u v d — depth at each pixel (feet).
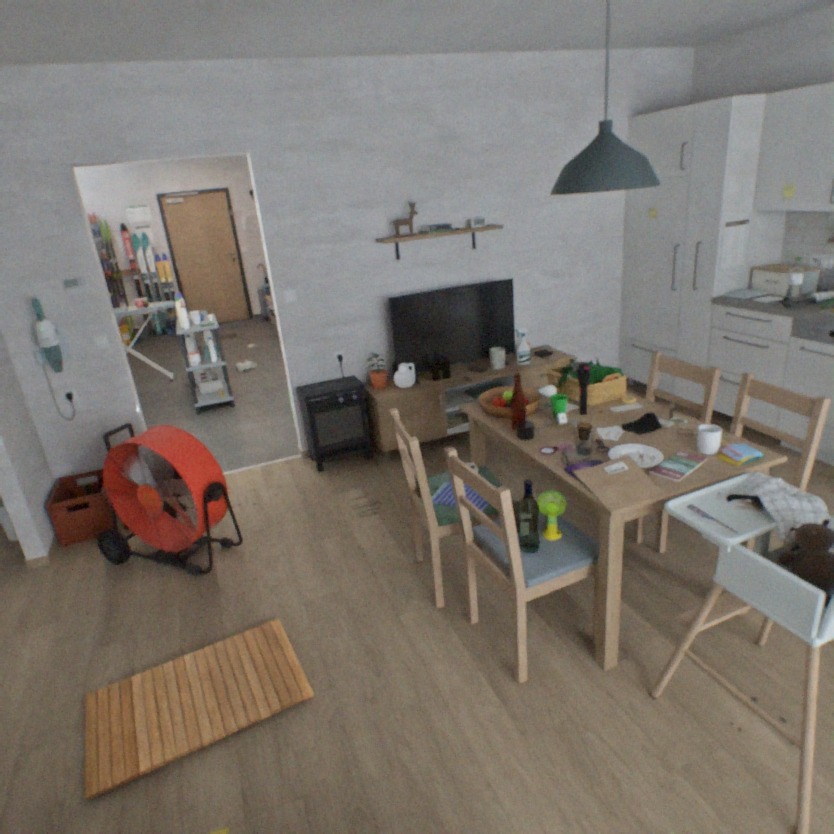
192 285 30.325
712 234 12.990
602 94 14.153
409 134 12.835
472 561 8.111
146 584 10.124
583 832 5.692
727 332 13.171
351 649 8.244
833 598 4.985
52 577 10.585
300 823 6.028
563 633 8.156
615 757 6.381
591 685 7.296
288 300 13.009
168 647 8.622
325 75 11.881
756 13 11.711
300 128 12.024
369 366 13.620
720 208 12.658
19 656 8.736
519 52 13.128
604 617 7.206
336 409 13.175
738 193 12.646
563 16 10.477
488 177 13.786
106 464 10.269
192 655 8.247
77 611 9.606
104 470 10.295
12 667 8.533
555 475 7.390
